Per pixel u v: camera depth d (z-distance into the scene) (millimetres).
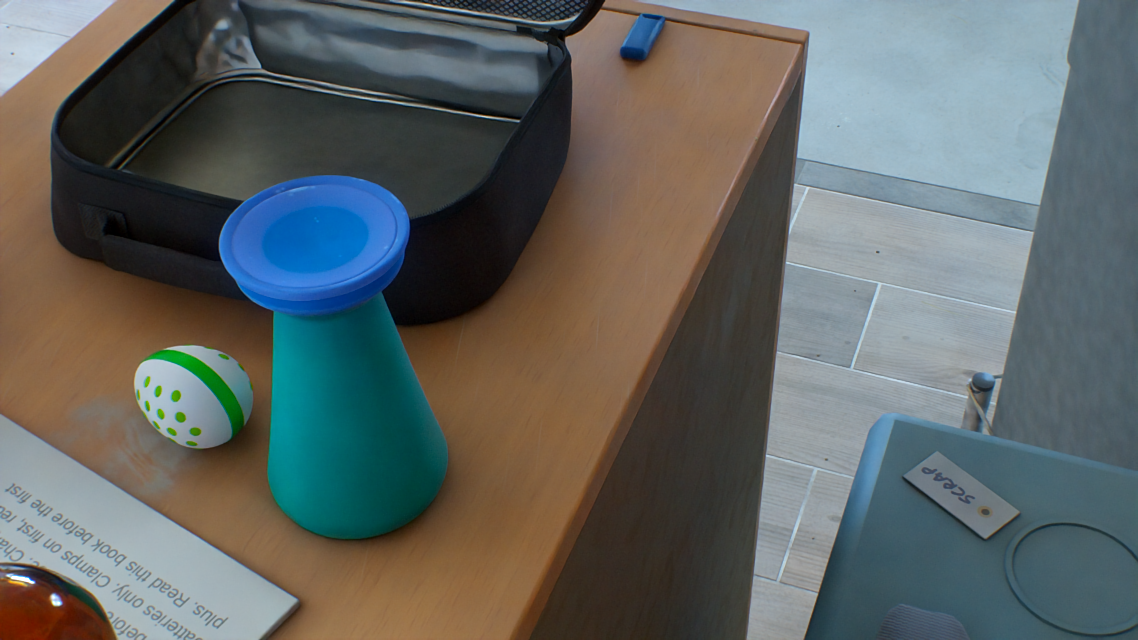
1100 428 1345
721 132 798
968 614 856
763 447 1119
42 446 626
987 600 863
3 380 664
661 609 848
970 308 2078
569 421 636
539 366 662
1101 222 1289
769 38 873
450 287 674
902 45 2614
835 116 2449
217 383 602
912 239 2198
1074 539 896
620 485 666
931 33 2642
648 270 711
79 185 696
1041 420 1483
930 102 2474
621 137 797
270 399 650
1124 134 1210
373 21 794
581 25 771
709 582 1009
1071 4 2708
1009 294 2099
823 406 1938
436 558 580
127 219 696
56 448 631
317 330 527
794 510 1804
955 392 1952
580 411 640
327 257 519
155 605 561
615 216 744
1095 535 898
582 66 852
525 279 708
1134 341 1241
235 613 557
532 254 723
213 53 832
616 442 638
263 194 538
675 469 788
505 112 794
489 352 670
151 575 572
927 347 2019
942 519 910
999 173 2318
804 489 1829
